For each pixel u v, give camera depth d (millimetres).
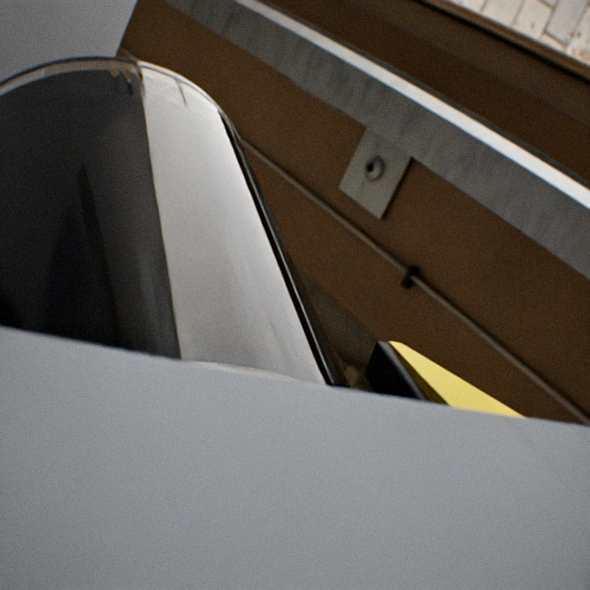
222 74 636
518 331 432
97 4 193
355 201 520
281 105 582
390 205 503
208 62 651
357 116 414
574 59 447
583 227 318
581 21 1845
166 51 698
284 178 575
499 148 351
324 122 549
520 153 347
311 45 443
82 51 198
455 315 458
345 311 551
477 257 454
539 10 1737
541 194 333
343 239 531
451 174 368
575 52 1890
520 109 455
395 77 404
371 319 509
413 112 387
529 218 337
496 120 466
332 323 560
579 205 319
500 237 444
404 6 528
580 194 323
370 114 407
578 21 1842
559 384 412
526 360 427
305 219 557
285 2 609
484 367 447
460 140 365
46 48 192
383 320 502
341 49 432
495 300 444
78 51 198
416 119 385
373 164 506
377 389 121
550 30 1796
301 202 561
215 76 643
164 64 698
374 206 508
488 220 450
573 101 434
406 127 389
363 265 517
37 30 188
